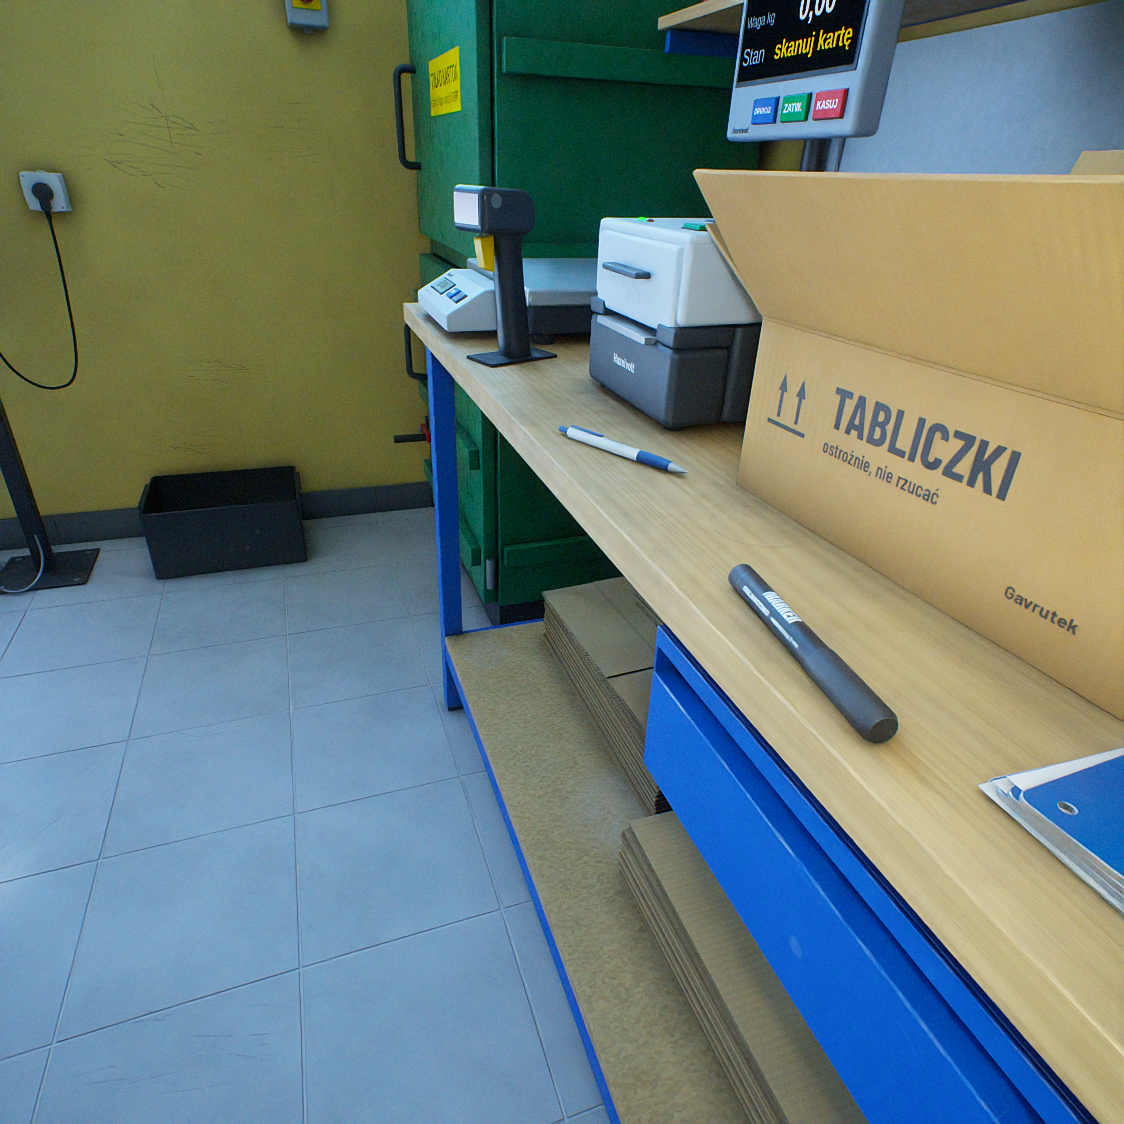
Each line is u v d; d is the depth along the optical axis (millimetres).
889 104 1211
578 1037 1039
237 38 1882
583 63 1342
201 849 1296
